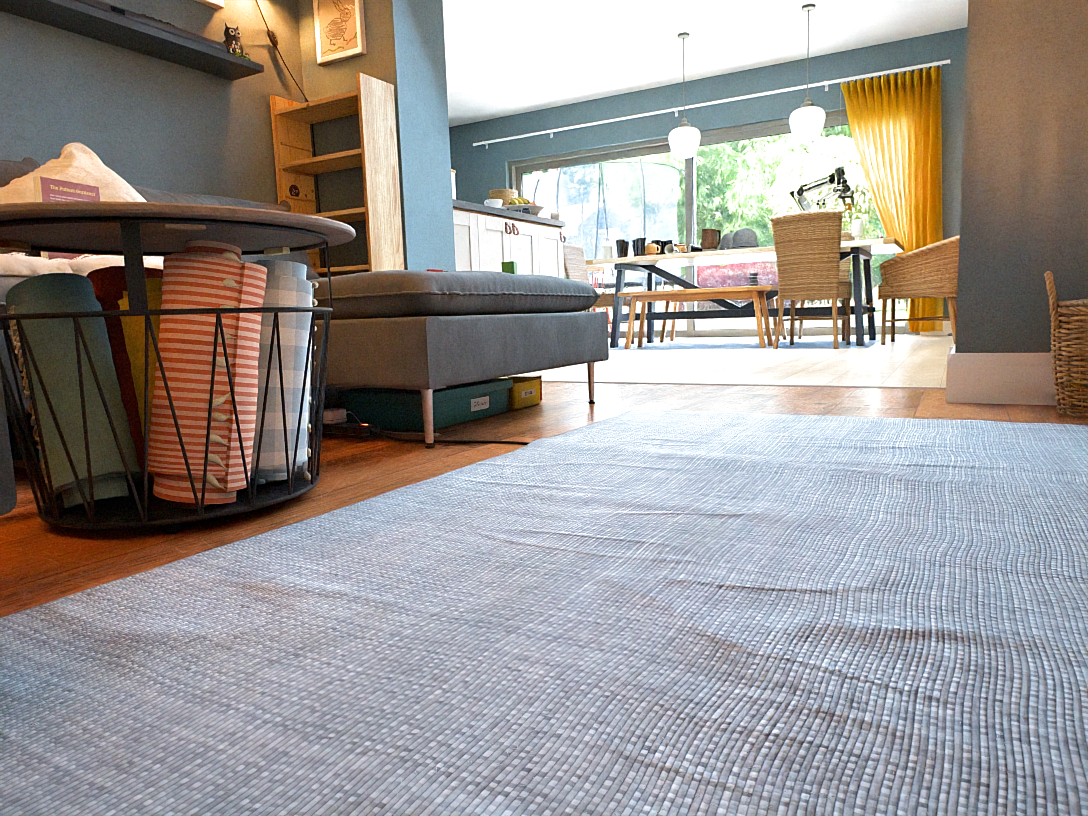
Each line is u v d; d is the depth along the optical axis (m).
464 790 0.449
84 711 0.556
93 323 1.133
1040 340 2.025
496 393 2.175
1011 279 2.040
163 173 2.688
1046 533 0.903
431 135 3.189
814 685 0.557
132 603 0.769
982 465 1.287
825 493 1.125
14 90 2.260
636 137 7.679
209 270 1.054
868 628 0.654
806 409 2.090
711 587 0.763
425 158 3.159
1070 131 1.934
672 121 7.470
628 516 1.039
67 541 1.022
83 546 0.996
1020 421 1.763
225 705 0.559
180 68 2.733
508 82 7.200
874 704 0.529
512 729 0.513
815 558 0.841
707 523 0.992
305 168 3.104
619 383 3.040
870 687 0.553
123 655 0.647
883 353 4.349
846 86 6.561
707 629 0.663
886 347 4.939
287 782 0.462
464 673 0.596
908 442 1.523
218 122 2.879
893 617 0.674
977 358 2.093
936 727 0.499
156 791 0.458
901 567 0.803
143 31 2.416
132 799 0.451
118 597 0.784
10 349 1.136
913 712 0.517
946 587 0.740
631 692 0.557
